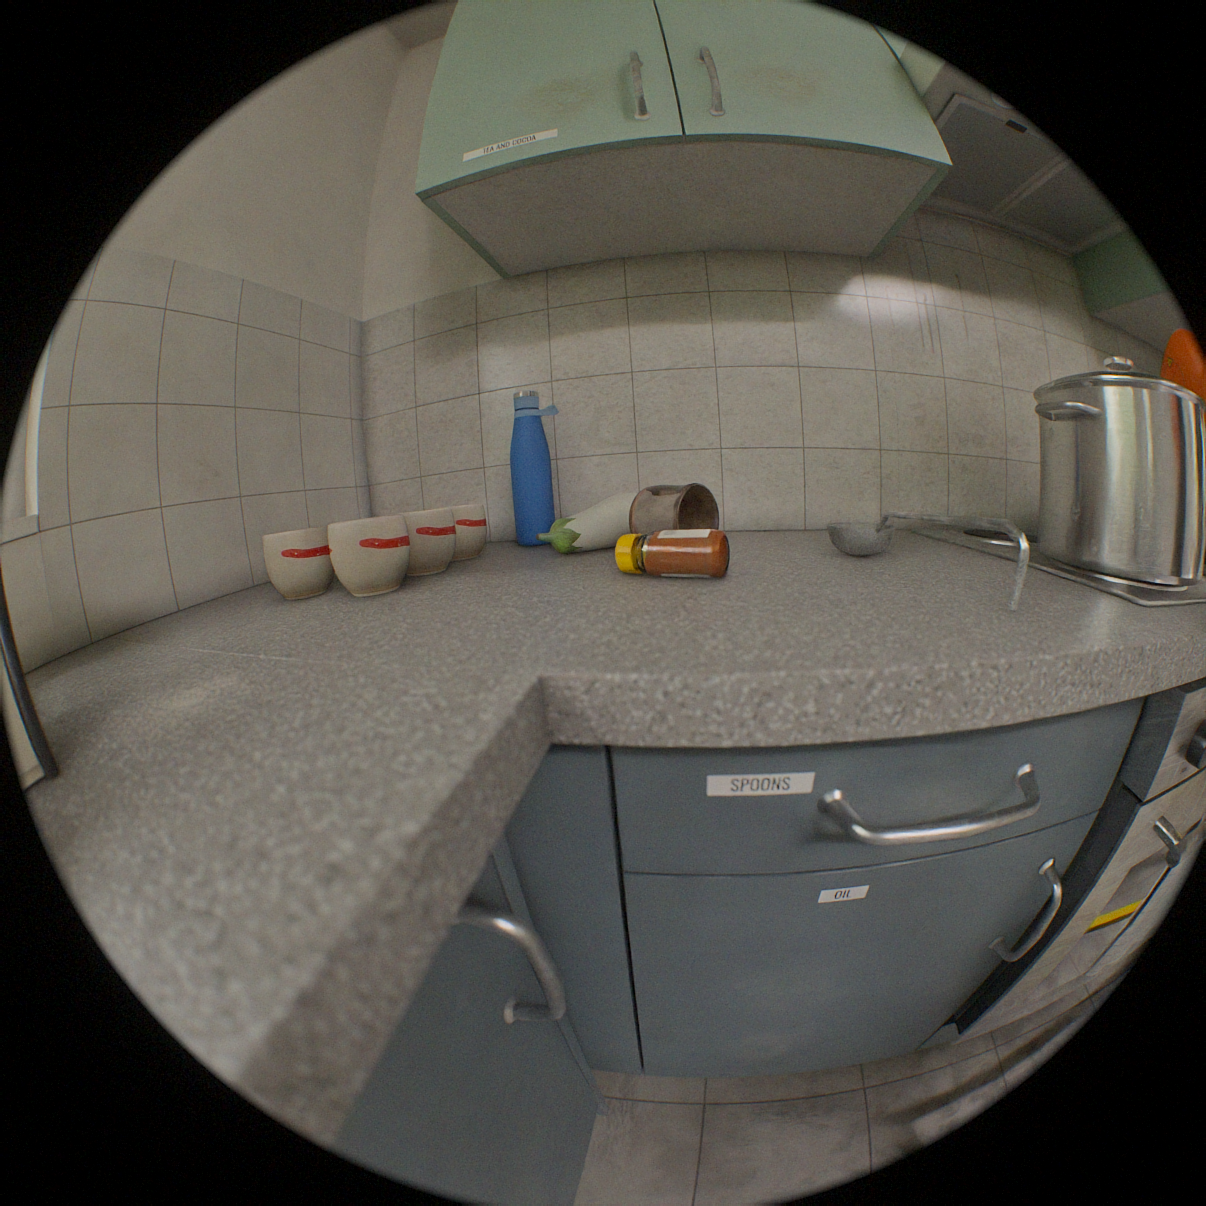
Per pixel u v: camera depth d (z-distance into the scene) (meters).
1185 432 0.158
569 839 0.285
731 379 0.701
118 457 0.303
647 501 0.493
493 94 0.334
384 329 0.759
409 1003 0.122
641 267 0.667
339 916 0.070
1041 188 0.304
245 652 0.251
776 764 0.246
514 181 0.413
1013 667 0.170
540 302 0.709
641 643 0.241
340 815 0.105
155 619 0.383
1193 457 0.159
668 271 0.662
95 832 0.063
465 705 0.177
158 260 0.260
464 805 0.127
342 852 0.090
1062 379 0.268
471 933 0.183
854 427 0.687
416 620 0.313
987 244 0.518
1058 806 0.223
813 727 0.194
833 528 0.462
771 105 0.302
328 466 0.728
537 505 0.708
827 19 0.202
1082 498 0.279
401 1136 0.074
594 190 0.455
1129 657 0.153
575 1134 0.263
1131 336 0.462
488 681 0.201
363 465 0.833
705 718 0.201
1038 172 0.268
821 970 0.299
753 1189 0.223
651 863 0.281
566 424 0.765
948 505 0.689
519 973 0.229
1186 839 0.119
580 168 0.401
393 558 0.413
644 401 0.735
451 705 0.177
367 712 0.170
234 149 0.274
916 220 0.542
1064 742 0.211
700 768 0.254
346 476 0.783
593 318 0.706
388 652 0.245
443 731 0.156
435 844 0.108
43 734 0.073
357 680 0.204
